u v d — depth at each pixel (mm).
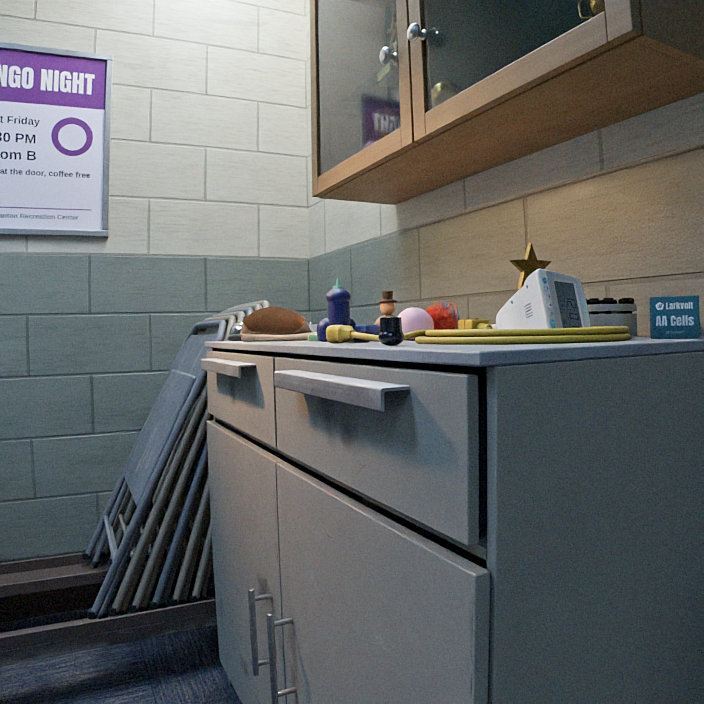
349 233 1915
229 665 1339
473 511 508
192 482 1511
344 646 738
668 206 883
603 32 682
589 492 551
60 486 1818
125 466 1842
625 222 960
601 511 560
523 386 510
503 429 500
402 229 1619
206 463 1529
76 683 1414
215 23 2056
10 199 1746
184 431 1509
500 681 501
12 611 1734
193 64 2021
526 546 513
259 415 1041
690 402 631
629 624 585
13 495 1751
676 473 619
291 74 2195
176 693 1387
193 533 1505
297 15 2206
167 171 1984
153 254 1964
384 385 598
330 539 769
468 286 1362
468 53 1290
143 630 1408
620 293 976
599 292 1018
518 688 512
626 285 964
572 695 546
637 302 945
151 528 1455
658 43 670
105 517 1784
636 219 940
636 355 586
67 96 1821
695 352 637
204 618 1481
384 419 636
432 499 554
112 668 1491
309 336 1118
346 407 720
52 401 1812
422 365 1069
